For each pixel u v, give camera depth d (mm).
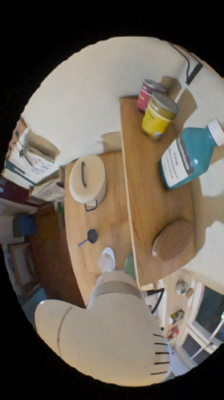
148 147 219
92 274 493
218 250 139
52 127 180
